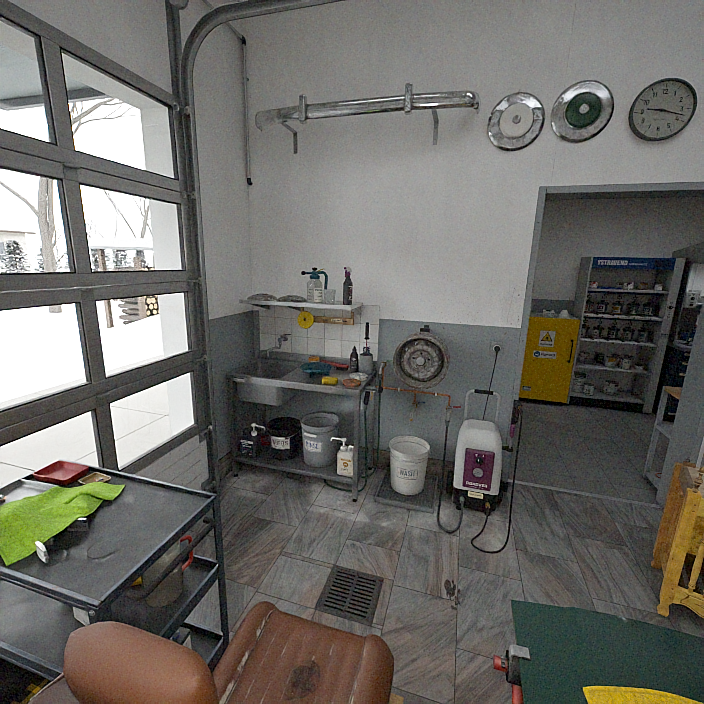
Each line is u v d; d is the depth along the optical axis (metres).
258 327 3.240
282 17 2.641
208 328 2.509
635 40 2.123
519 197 2.457
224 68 2.591
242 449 2.990
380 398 2.911
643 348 4.644
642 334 4.470
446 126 2.491
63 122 1.572
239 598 1.944
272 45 2.702
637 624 0.918
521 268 2.545
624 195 2.404
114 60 1.818
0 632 1.209
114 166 1.809
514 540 2.401
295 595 1.969
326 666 1.172
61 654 1.146
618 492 2.937
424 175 2.595
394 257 2.775
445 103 2.294
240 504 2.686
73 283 1.669
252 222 3.044
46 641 1.184
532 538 2.420
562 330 4.484
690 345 4.135
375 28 2.488
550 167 2.372
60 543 1.165
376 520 2.554
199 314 2.491
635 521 2.605
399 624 1.824
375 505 2.711
